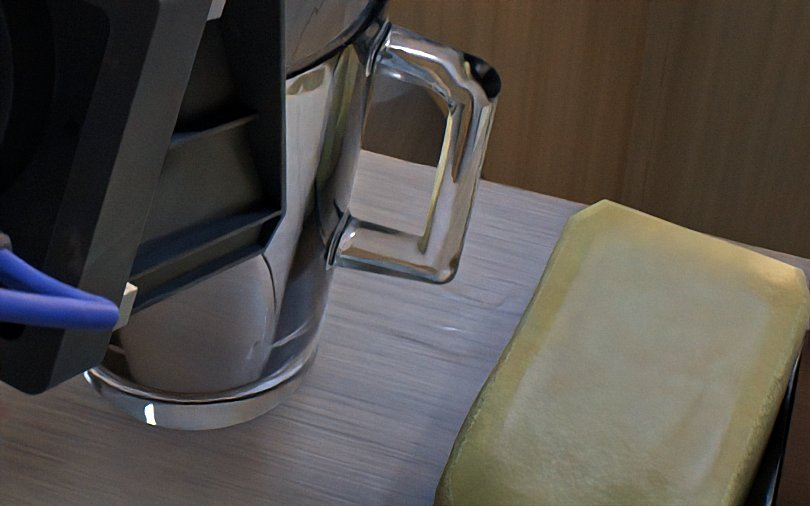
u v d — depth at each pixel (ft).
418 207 1.907
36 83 1.203
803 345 1.707
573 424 1.606
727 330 1.657
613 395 1.621
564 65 5.028
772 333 1.651
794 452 1.637
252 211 1.468
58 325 0.972
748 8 4.629
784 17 4.690
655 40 4.597
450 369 1.783
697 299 1.679
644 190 4.932
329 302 1.841
